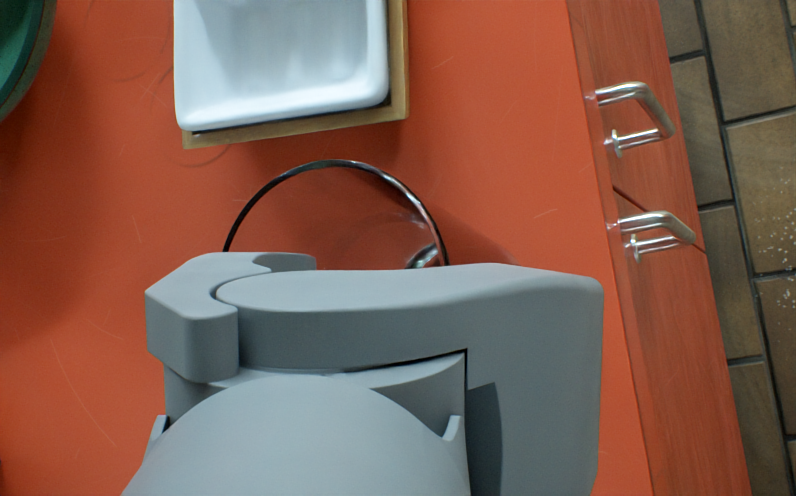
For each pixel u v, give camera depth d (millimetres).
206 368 183
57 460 555
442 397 193
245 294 201
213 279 217
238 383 184
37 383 565
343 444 144
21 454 566
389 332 192
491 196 461
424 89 479
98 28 563
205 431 152
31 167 577
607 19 735
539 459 229
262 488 124
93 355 550
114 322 545
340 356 190
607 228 440
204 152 528
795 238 1213
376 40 434
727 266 1243
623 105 728
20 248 576
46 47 531
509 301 213
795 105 1222
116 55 557
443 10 477
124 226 547
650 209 760
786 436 1202
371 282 214
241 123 464
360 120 450
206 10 489
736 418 1121
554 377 231
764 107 1237
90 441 547
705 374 903
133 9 554
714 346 1037
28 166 578
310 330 188
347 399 164
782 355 1210
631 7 907
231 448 140
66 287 561
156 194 539
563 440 239
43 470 559
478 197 464
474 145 466
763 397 1216
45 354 564
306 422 150
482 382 210
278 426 147
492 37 466
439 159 473
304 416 152
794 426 1199
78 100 566
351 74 468
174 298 198
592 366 260
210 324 182
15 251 578
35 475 561
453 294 202
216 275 222
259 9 492
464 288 207
